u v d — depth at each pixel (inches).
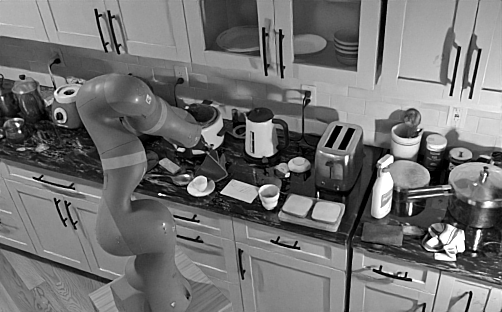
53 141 106.03
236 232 90.11
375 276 82.67
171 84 108.81
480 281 74.64
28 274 126.34
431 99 74.46
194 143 77.89
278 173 90.35
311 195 87.92
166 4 82.54
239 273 96.65
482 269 73.30
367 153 96.00
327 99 95.74
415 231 79.86
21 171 106.83
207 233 93.54
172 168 95.39
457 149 88.90
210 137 95.96
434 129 90.61
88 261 116.71
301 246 86.01
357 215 84.62
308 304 94.28
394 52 71.77
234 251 93.42
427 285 79.26
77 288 121.91
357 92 92.43
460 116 87.04
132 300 69.40
